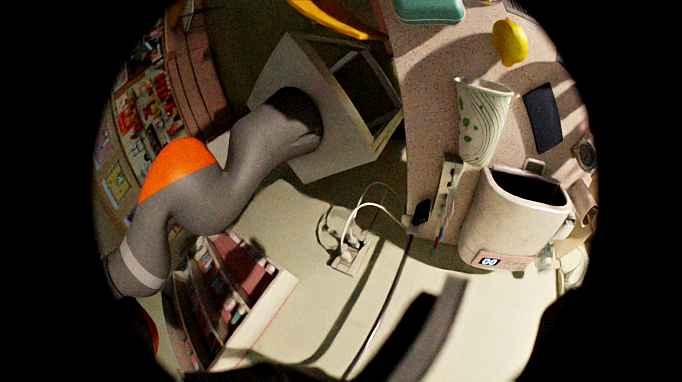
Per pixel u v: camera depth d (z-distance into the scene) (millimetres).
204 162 221
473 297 224
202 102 1269
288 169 992
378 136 456
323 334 262
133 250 72
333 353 220
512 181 162
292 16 621
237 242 532
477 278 253
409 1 72
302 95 370
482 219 185
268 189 857
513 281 188
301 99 367
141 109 575
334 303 324
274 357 210
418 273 329
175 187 165
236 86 1358
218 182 249
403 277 334
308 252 467
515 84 89
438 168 253
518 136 129
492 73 105
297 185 801
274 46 856
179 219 184
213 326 205
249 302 298
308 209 630
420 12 79
